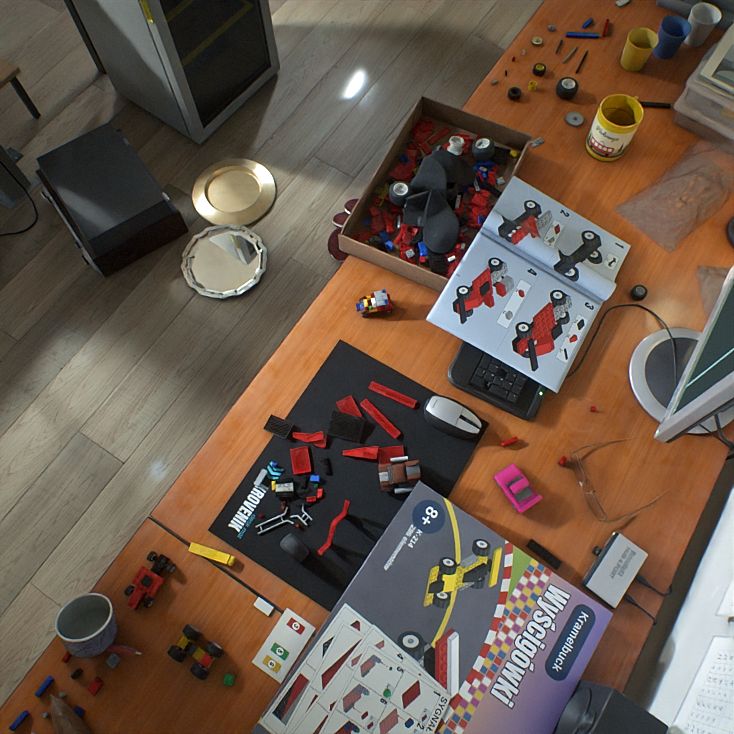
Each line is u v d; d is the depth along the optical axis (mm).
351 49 2542
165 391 1986
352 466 1139
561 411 1184
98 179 2072
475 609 986
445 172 1328
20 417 1951
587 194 1372
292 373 1210
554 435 1166
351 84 2472
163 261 2165
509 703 938
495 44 2556
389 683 943
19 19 2597
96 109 2417
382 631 972
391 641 965
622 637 1037
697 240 1329
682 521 1108
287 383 1203
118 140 2133
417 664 954
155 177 2298
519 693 943
